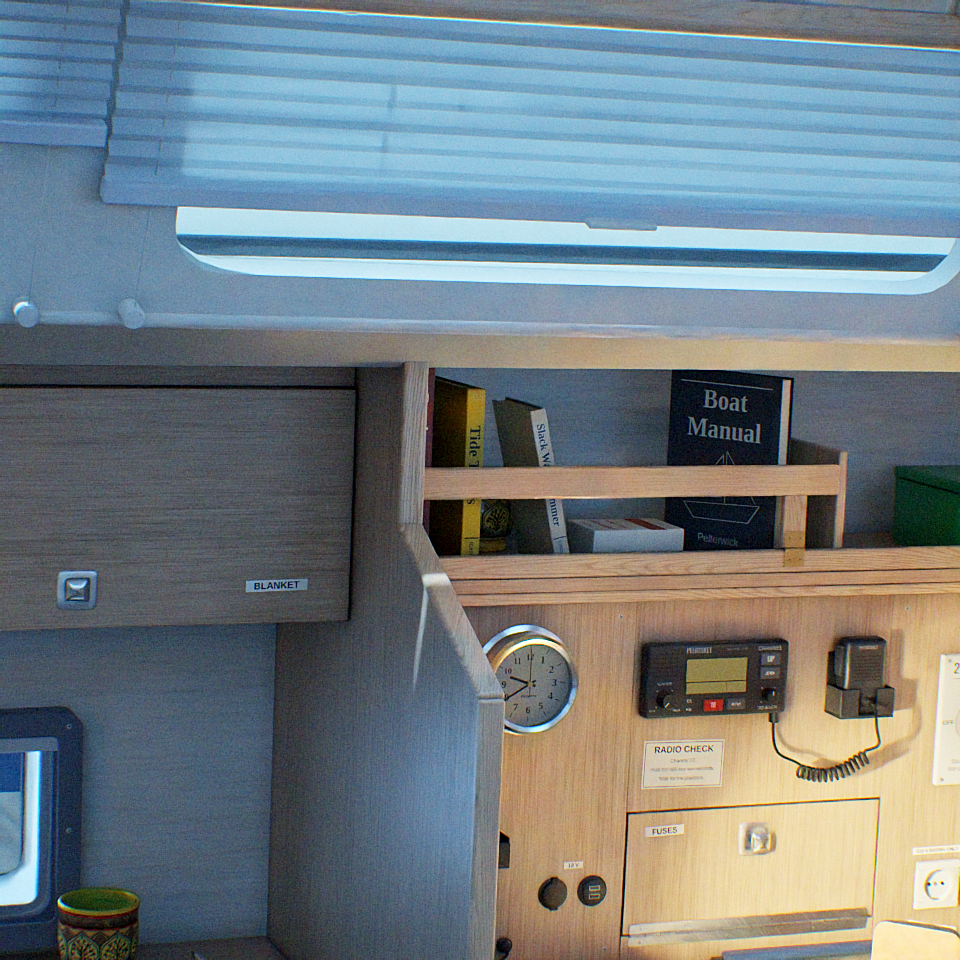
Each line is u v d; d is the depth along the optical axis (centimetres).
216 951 290.0
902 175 241.7
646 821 298.0
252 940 294.5
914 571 302.8
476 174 225.2
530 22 201.2
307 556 262.8
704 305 244.4
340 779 269.6
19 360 235.7
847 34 211.8
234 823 293.8
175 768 290.3
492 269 237.1
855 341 253.1
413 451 249.5
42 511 252.3
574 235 312.7
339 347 239.0
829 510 301.0
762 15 208.4
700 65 227.8
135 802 289.2
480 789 230.5
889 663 306.9
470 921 232.2
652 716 294.3
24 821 299.8
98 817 287.9
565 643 291.2
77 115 209.4
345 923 268.4
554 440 314.5
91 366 253.3
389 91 218.3
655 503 320.6
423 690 244.5
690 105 230.0
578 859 295.6
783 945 307.1
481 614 287.0
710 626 297.5
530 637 286.0
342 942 269.4
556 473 284.7
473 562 282.5
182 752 290.3
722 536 304.8
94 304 221.3
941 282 254.0
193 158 214.8
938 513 312.1
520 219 228.5
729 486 292.6
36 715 280.1
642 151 230.6
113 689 286.4
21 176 212.7
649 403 318.4
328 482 262.5
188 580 258.6
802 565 297.2
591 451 316.4
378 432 256.8
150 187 214.0
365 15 213.9
